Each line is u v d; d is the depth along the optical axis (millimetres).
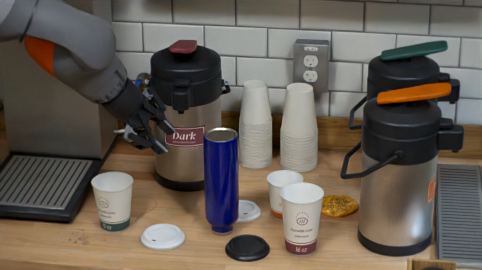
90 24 2000
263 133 2600
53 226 2383
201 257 2265
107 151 2661
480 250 2253
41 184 2491
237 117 2719
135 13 2660
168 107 2451
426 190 2216
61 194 2446
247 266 2233
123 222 2352
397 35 2587
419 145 2155
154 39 2681
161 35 2674
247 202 2452
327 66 2597
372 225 2256
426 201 2229
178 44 2426
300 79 2620
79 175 2531
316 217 2233
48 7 1958
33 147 2627
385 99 2182
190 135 2470
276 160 2675
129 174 2610
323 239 2329
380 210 2229
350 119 2488
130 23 2673
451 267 2000
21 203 2408
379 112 2171
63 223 2395
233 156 2262
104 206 2325
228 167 2264
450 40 2571
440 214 2396
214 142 2239
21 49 2524
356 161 2667
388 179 2192
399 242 2246
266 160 2636
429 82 2375
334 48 2622
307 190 2281
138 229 2372
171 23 2659
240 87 2701
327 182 2568
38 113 2587
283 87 2685
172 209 2453
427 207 2239
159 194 2518
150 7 2648
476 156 2668
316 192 2269
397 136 2146
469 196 2470
